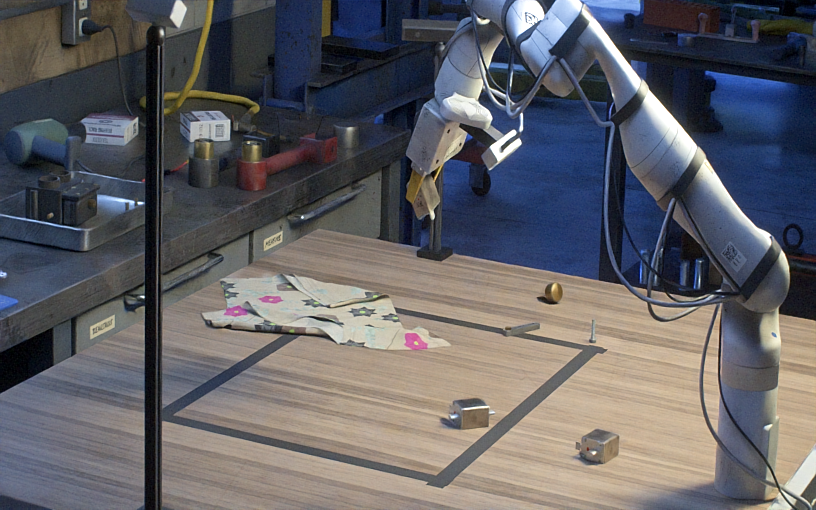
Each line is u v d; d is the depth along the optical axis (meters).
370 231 5.009
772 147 9.875
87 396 3.498
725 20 7.046
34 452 3.252
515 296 4.140
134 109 5.170
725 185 9.134
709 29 6.817
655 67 10.098
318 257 4.332
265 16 5.918
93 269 3.891
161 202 2.928
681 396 3.635
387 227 5.070
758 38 6.790
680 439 3.438
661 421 3.514
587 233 8.292
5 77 4.740
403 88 5.778
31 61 4.828
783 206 8.838
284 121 5.116
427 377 3.669
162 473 3.199
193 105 5.241
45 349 3.786
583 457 3.340
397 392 3.590
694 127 10.111
